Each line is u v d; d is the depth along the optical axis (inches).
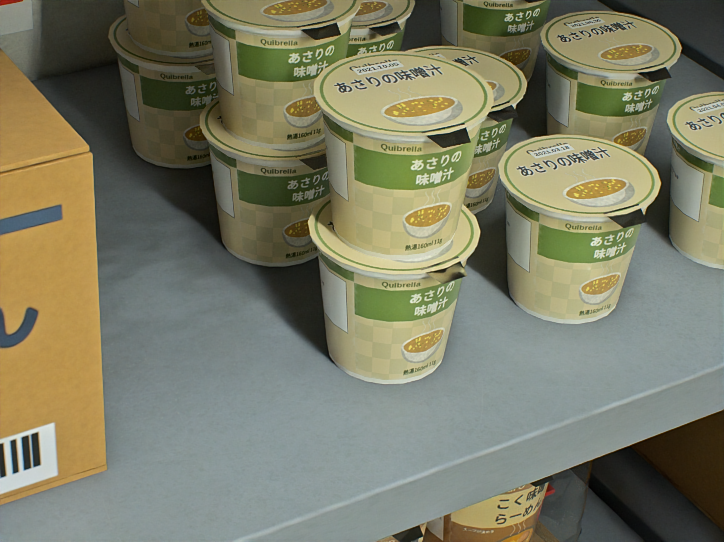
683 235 36.55
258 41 32.57
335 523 29.82
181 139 38.36
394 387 32.47
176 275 35.28
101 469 30.03
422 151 29.43
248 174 34.26
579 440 32.34
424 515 31.02
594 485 55.15
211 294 34.77
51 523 28.89
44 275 27.24
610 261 33.63
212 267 35.59
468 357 33.38
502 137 36.92
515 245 34.09
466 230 31.93
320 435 31.17
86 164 26.59
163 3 36.47
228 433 31.10
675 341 34.16
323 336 33.74
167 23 36.78
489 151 36.84
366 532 30.39
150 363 32.74
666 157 40.39
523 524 42.08
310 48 32.77
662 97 42.94
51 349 28.08
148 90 37.66
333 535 29.96
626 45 38.84
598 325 34.50
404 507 30.60
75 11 42.22
